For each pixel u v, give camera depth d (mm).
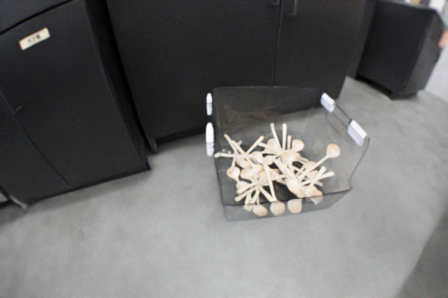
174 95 544
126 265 378
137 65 436
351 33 571
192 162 655
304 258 380
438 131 778
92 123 374
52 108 302
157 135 623
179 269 380
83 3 202
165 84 507
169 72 486
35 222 436
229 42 482
